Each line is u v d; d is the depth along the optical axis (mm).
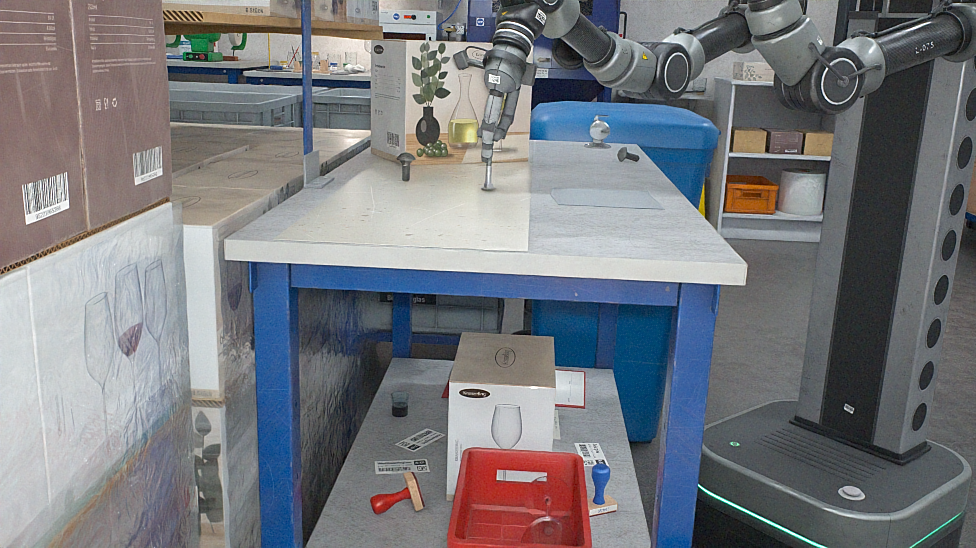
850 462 1875
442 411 1952
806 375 2022
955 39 1433
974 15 1419
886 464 1872
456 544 1229
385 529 1479
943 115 1717
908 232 1800
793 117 5521
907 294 1819
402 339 2255
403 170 1485
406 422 1890
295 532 1178
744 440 1962
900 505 1705
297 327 1136
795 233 5246
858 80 1364
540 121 2230
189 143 1846
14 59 677
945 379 3111
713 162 5448
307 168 1403
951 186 1749
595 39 1455
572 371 2207
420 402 1995
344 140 1992
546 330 2392
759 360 3233
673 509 1129
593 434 1865
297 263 1045
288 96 2621
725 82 5157
